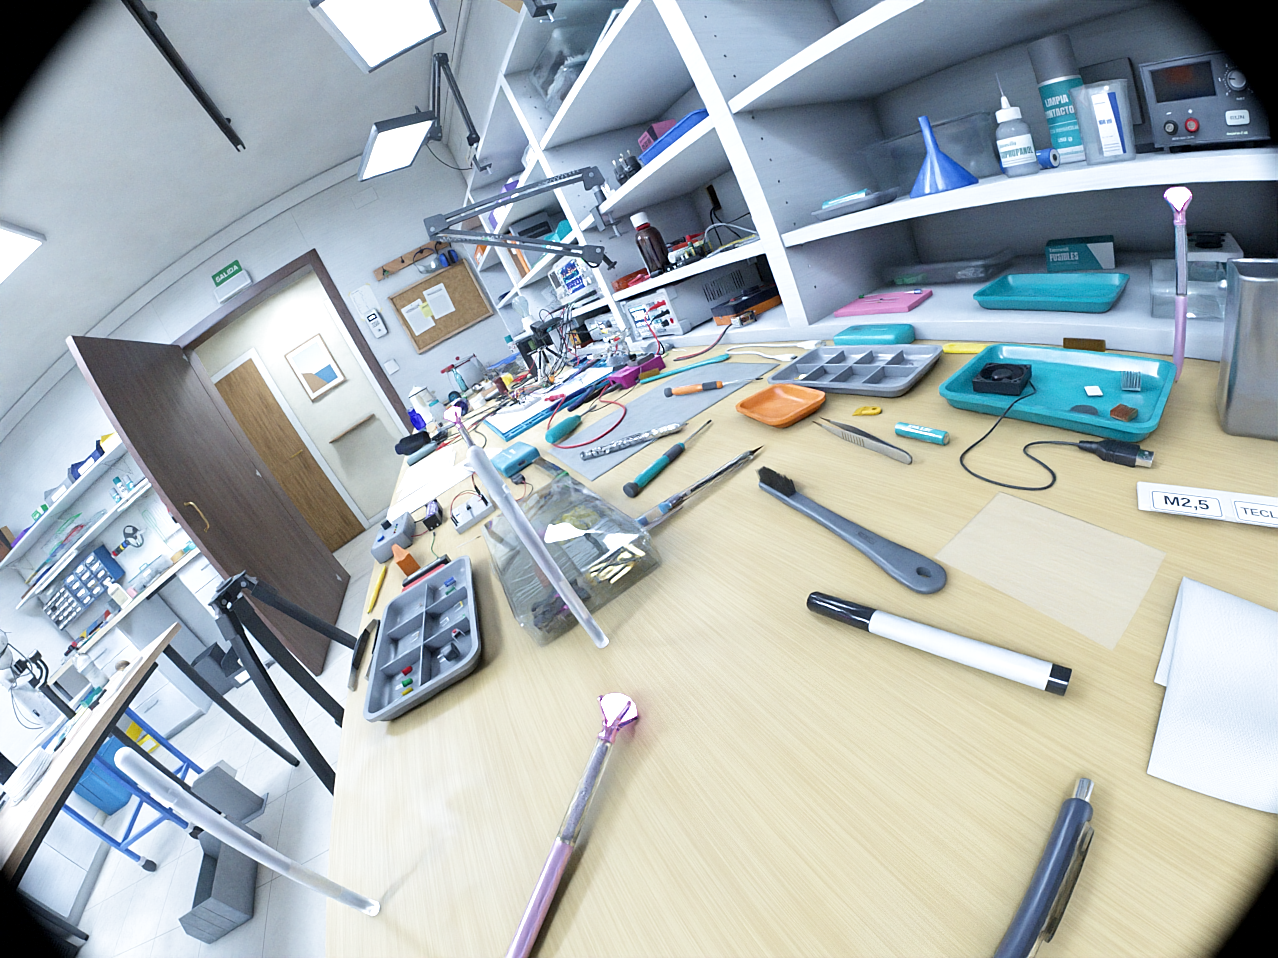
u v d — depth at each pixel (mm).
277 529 2300
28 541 1523
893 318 479
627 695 221
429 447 1166
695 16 394
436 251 2561
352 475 3863
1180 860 55
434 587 418
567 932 125
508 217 1345
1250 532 104
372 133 906
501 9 1092
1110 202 352
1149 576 128
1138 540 143
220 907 719
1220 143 189
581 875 145
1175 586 117
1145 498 152
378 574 539
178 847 1091
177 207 1405
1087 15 210
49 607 1672
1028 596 159
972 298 434
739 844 135
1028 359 301
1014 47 322
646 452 494
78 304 1337
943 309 440
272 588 1000
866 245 607
